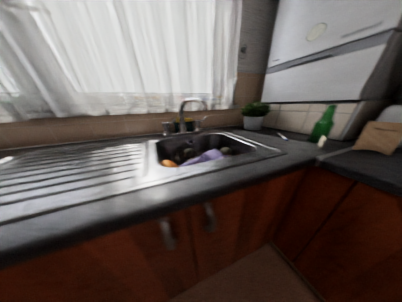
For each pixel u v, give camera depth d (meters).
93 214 0.195
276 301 0.546
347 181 0.336
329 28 0.458
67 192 0.256
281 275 0.627
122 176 0.309
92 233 0.180
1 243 0.157
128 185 0.261
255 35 0.705
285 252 0.602
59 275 0.222
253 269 0.653
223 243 0.438
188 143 0.667
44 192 0.258
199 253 0.400
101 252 0.236
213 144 0.728
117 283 0.301
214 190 0.246
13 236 0.165
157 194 0.235
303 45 0.540
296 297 0.556
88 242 0.214
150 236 0.270
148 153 0.432
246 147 0.514
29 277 0.200
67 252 0.207
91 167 0.359
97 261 0.242
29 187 0.276
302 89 0.581
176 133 0.656
